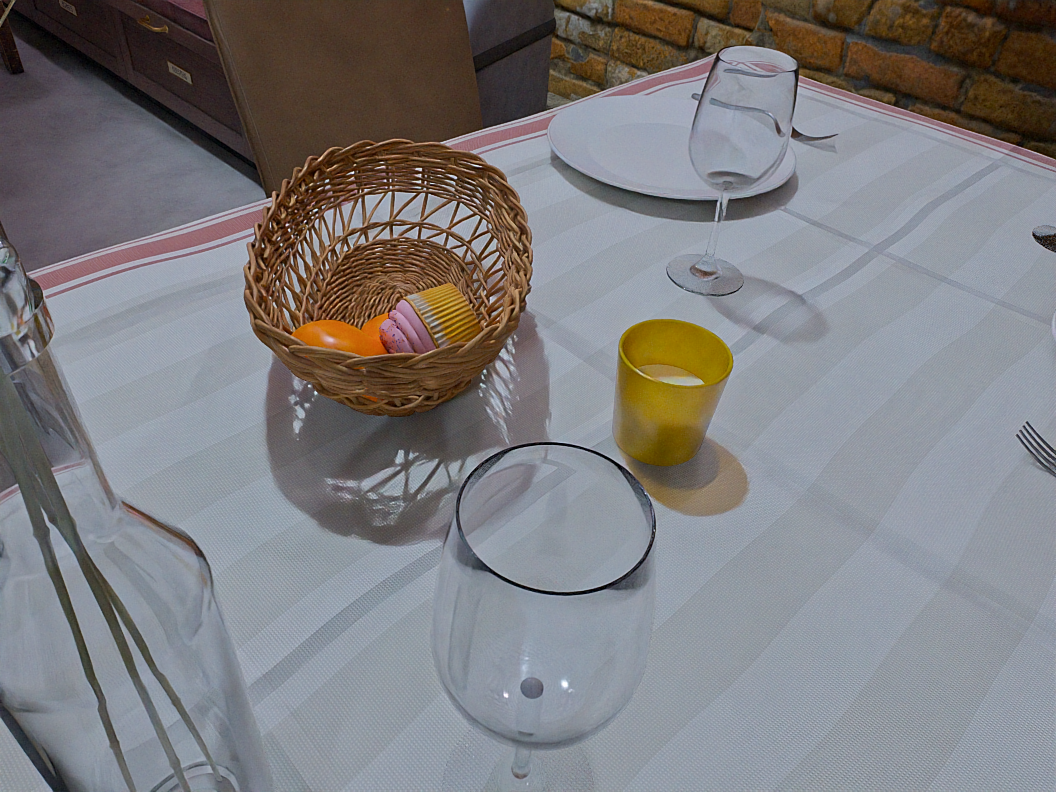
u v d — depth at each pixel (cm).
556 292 66.9
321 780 35.5
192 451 50.2
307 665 39.6
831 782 36.9
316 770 35.8
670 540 47.2
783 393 58.5
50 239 208.1
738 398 57.8
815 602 44.5
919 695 40.6
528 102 175.3
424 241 67.0
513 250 57.4
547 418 54.8
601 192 81.7
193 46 221.2
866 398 58.7
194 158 249.4
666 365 53.6
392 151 66.4
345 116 118.7
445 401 54.0
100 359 56.4
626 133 91.9
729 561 46.3
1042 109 141.4
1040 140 144.5
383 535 46.1
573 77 228.3
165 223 218.2
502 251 59.9
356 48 118.0
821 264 73.3
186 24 219.1
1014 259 76.4
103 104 276.2
